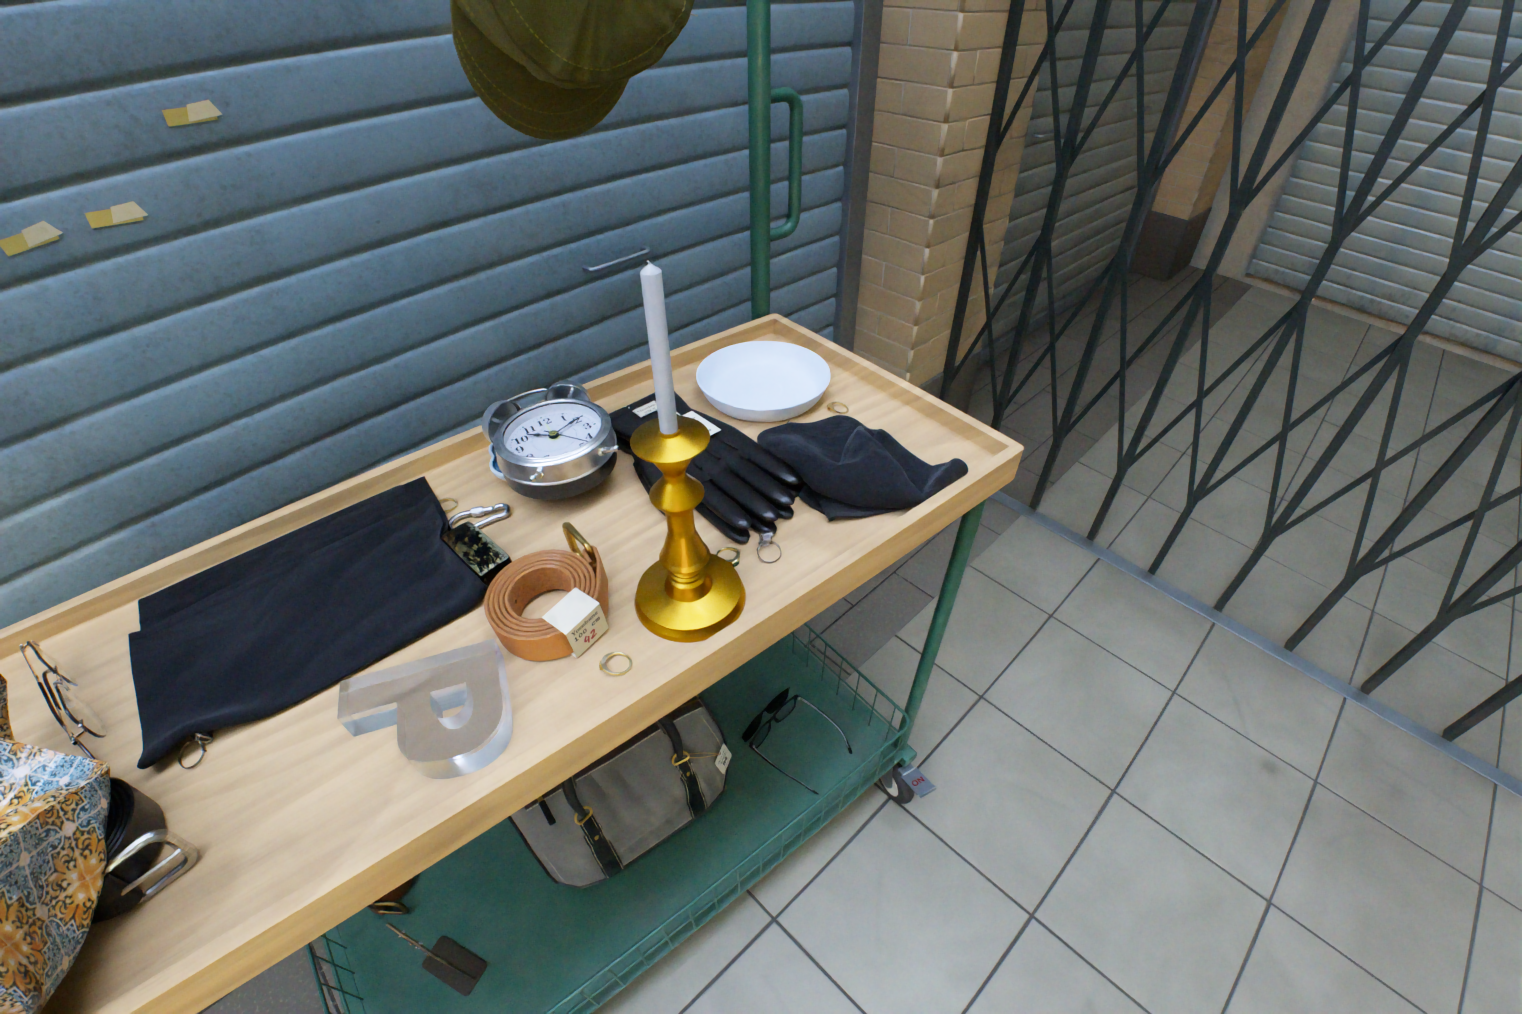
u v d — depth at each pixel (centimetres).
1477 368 236.3
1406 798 111.0
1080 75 110.4
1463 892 98.1
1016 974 94.2
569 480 55.8
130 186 59.2
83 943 32.1
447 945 84.4
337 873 33.8
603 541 56.4
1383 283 252.2
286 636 48.2
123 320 64.3
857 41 115.6
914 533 56.1
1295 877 102.2
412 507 59.4
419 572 53.3
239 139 64.0
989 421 204.8
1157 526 168.4
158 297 65.6
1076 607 148.6
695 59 97.3
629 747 86.2
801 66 111.4
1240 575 134.8
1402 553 110.5
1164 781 116.5
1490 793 110.5
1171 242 280.9
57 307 59.5
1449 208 224.6
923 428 68.4
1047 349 146.7
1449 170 219.5
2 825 31.0
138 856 34.3
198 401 73.4
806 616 51.5
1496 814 107.4
